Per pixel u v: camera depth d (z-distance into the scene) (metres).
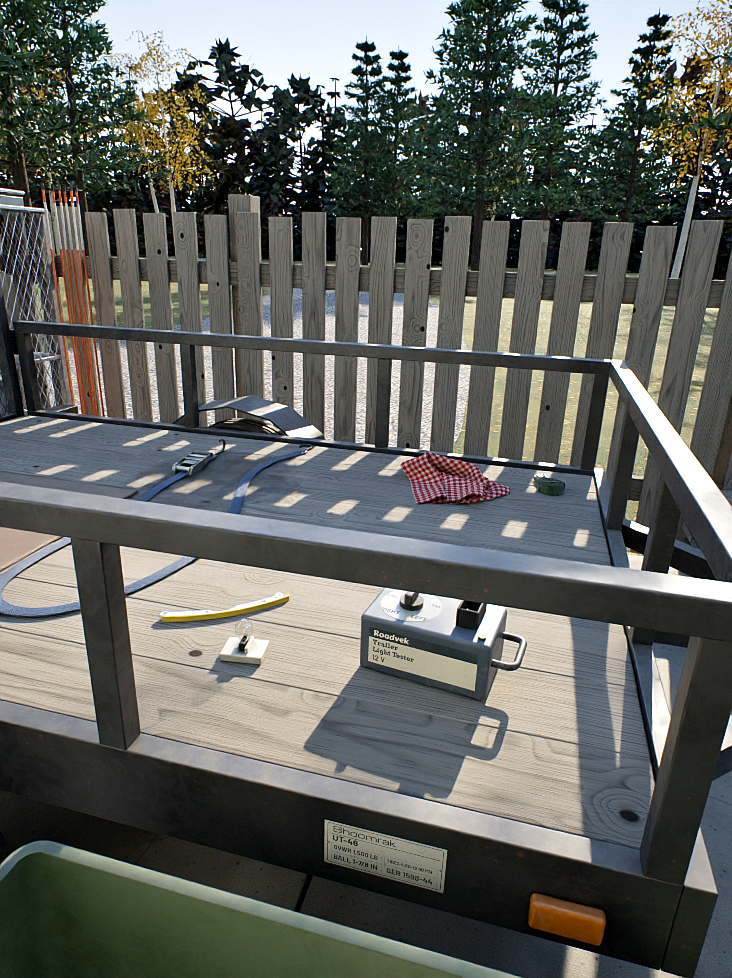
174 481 1.552
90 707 0.797
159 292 2.483
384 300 2.269
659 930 0.602
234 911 0.592
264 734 0.762
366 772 0.711
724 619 0.483
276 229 2.286
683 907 0.586
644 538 1.457
